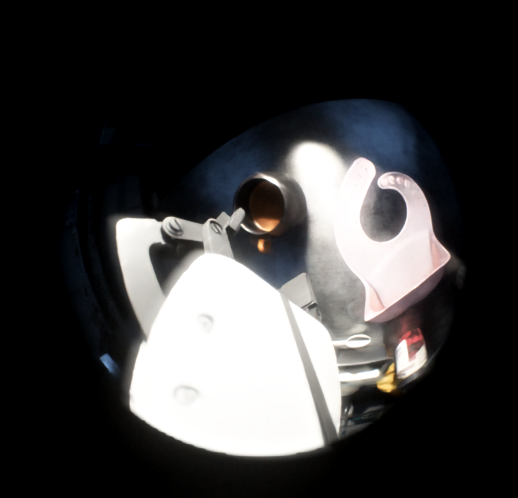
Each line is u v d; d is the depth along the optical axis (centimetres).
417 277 13.7
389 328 18.7
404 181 12.0
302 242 24.5
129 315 153.8
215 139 122.6
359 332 22.8
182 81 30.3
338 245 21.3
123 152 105.3
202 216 34.2
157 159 189.4
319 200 21.1
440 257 9.6
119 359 90.8
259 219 25.8
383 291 17.6
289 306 5.9
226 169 27.2
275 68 54.3
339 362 21.8
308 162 19.8
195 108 72.7
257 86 77.1
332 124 15.0
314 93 61.2
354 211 18.6
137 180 154.5
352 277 21.6
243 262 31.9
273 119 19.2
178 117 74.7
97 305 88.8
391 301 16.7
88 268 95.9
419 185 10.3
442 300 8.9
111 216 145.7
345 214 19.5
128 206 144.9
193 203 34.6
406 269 15.4
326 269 23.7
